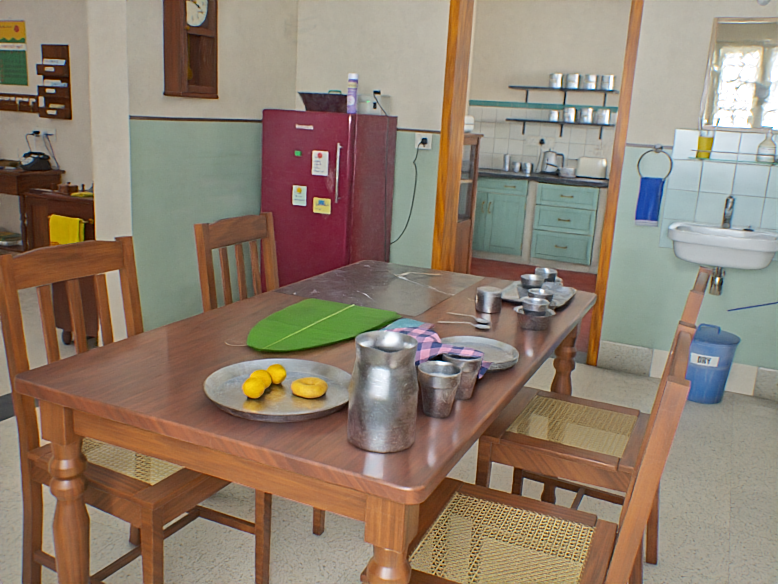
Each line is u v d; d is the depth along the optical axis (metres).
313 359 1.582
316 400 1.350
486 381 1.510
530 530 1.518
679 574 2.189
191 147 3.726
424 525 1.515
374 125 3.938
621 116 3.748
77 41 5.170
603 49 6.741
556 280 2.336
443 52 4.079
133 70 3.299
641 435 2.022
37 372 1.415
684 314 1.710
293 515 2.385
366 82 4.307
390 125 4.118
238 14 3.906
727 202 3.536
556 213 6.644
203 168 3.835
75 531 1.470
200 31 3.488
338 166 3.727
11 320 1.678
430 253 4.342
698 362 3.540
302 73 4.472
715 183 3.624
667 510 2.555
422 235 4.342
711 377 3.540
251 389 1.324
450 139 4.165
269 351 1.614
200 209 3.862
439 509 1.581
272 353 1.605
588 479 1.887
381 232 4.221
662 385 1.438
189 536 2.236
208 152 3.852
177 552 2.153
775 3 3.379
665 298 3.831
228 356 1.569
